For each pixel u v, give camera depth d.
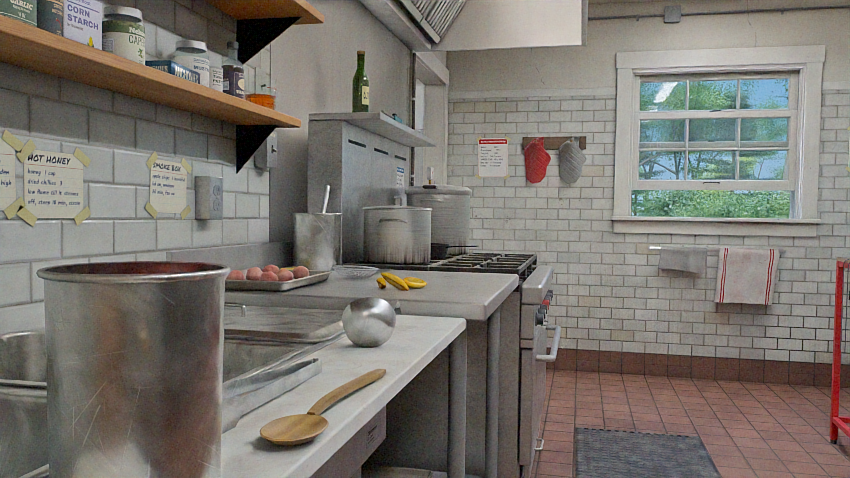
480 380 2.239
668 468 2.973
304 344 1.116
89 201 1.400
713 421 3.673
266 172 2.181
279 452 0.612
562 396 4.139
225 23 1.911
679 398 4.133
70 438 0.459
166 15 1.642
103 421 0.454
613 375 4.710
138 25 1.362
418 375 2.286
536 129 4.838
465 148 4.956
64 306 0.456
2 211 1.190
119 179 1.489
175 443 0.473
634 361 4.745
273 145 2.126
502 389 2.224
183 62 1.600
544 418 3.683
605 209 4.752
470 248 4.974
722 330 4.609
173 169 1.682
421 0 3.250
